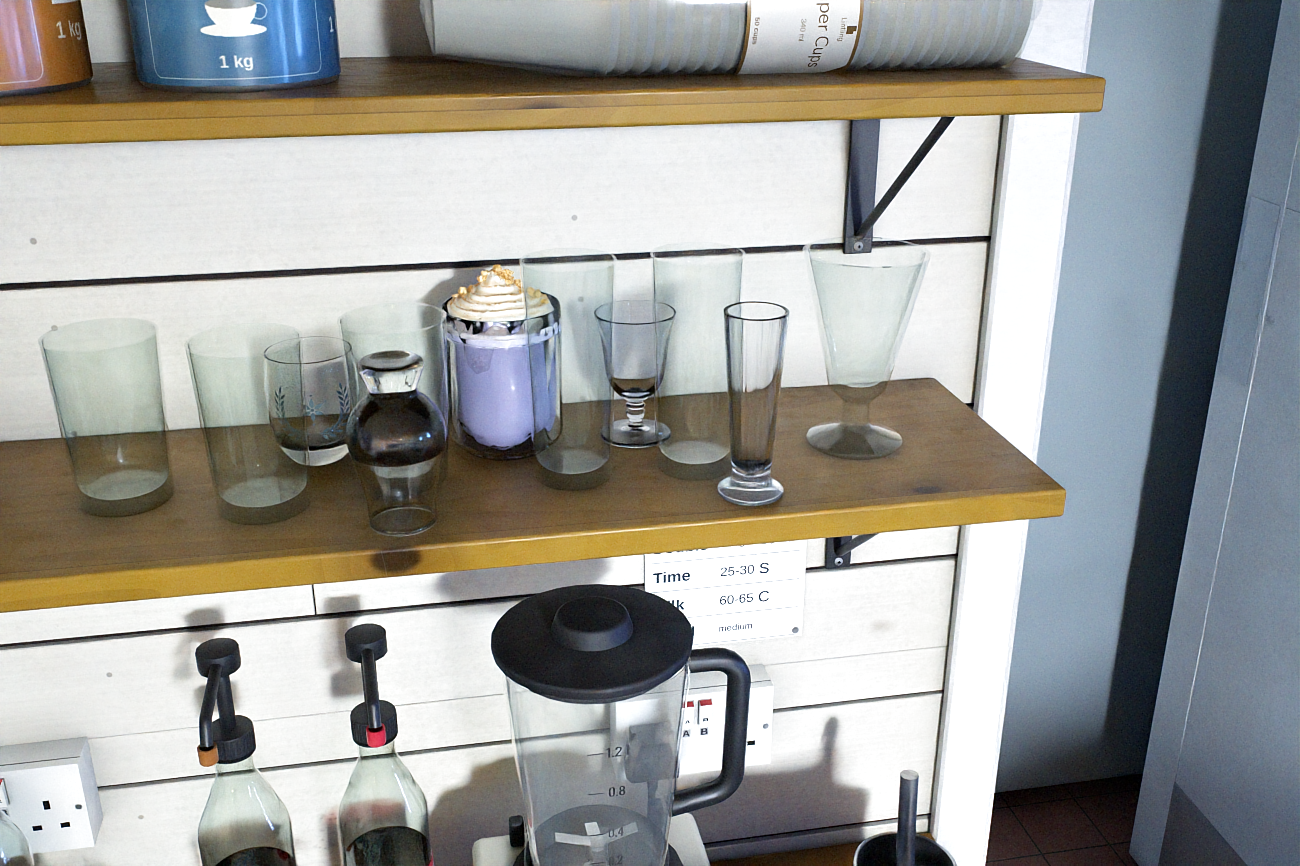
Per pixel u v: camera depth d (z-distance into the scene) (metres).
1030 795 2.754
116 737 1.094
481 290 0.914
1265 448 2.058
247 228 0.956
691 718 1.149
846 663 1.212
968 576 1.181
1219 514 2.193
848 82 0.785
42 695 1.067
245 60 0.736
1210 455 2.208
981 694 1.237
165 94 0.735
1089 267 2.276
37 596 0.780
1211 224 2.290
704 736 1.166
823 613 1.186
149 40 0.740
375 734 0.906
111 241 0.941
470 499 0.881
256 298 0.977
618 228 1.010
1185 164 2.235
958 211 1.060
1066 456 2.418
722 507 0.869
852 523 0.872
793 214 1.034
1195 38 2.151
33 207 0.922
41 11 0.727
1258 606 2.103
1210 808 2.278
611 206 1.003
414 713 1.142
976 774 1.274
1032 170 1.041
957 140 1.037
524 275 0.845
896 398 1.063
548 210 0.994
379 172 0.959
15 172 0.911
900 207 1.049
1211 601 2.235
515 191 0.984
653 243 1.021
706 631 1.166
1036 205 1.054
